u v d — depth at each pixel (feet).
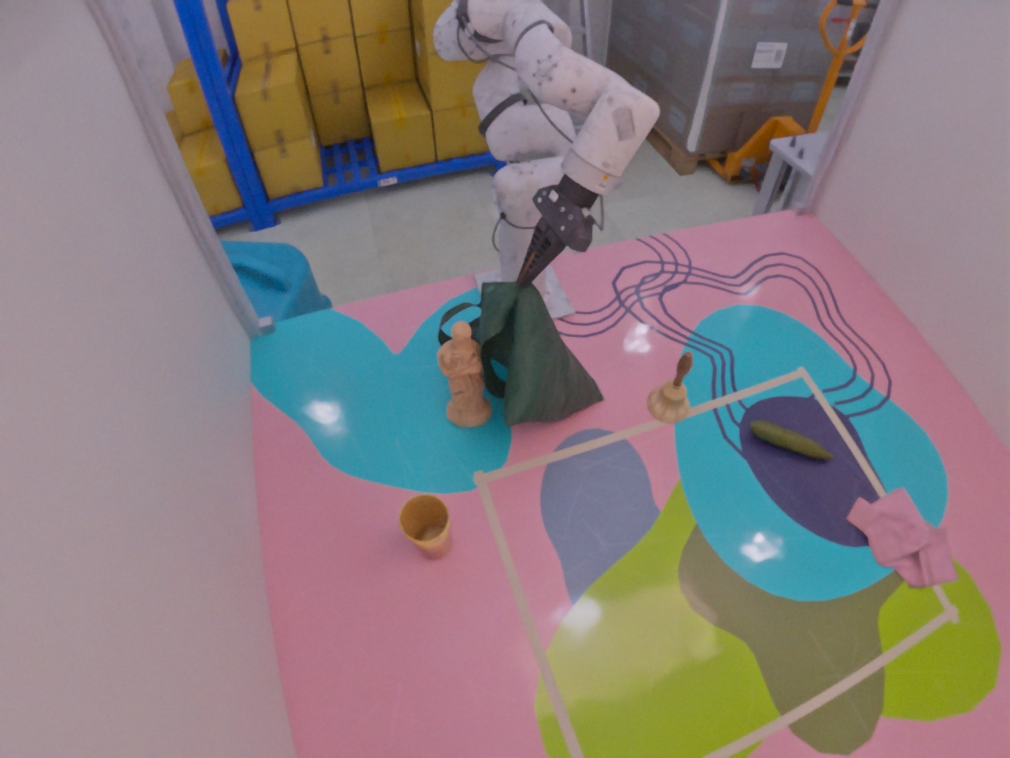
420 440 3.132
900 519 2.769
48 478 1.132
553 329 2.740
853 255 4.170
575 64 1.997
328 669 2.343
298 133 7.973
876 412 3.244
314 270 8.281
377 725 2.194
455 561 2.705
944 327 3.417
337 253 8.516
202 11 5.802
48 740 0.885
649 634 2.476
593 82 2.066
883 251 3.834
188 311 2.519
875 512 2.798
